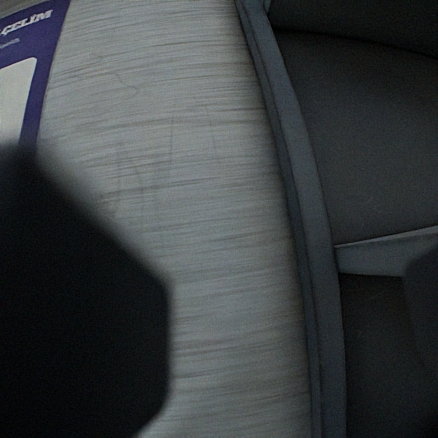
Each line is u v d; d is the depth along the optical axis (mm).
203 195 290
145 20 336
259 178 297
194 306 270
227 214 288
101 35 328
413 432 234
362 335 258
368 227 279
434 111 321
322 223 245
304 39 326
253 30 286
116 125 301
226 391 255
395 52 339
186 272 276
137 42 327
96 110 304
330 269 238
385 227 280
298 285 278
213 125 306
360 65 324
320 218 246
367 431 236
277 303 274
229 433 245
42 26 330
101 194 285
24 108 299
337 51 326
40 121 296
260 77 298
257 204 291
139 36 329
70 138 296
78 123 300
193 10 344
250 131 306
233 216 288
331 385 218
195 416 248
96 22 334
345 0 257
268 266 281
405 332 259
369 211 283
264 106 314
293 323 271
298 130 261
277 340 267
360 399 244
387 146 300
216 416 249
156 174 292
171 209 286
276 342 267
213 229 285
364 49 332
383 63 330
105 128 300
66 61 318
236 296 274
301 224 248
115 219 281
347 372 250
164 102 309
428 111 319
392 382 248
